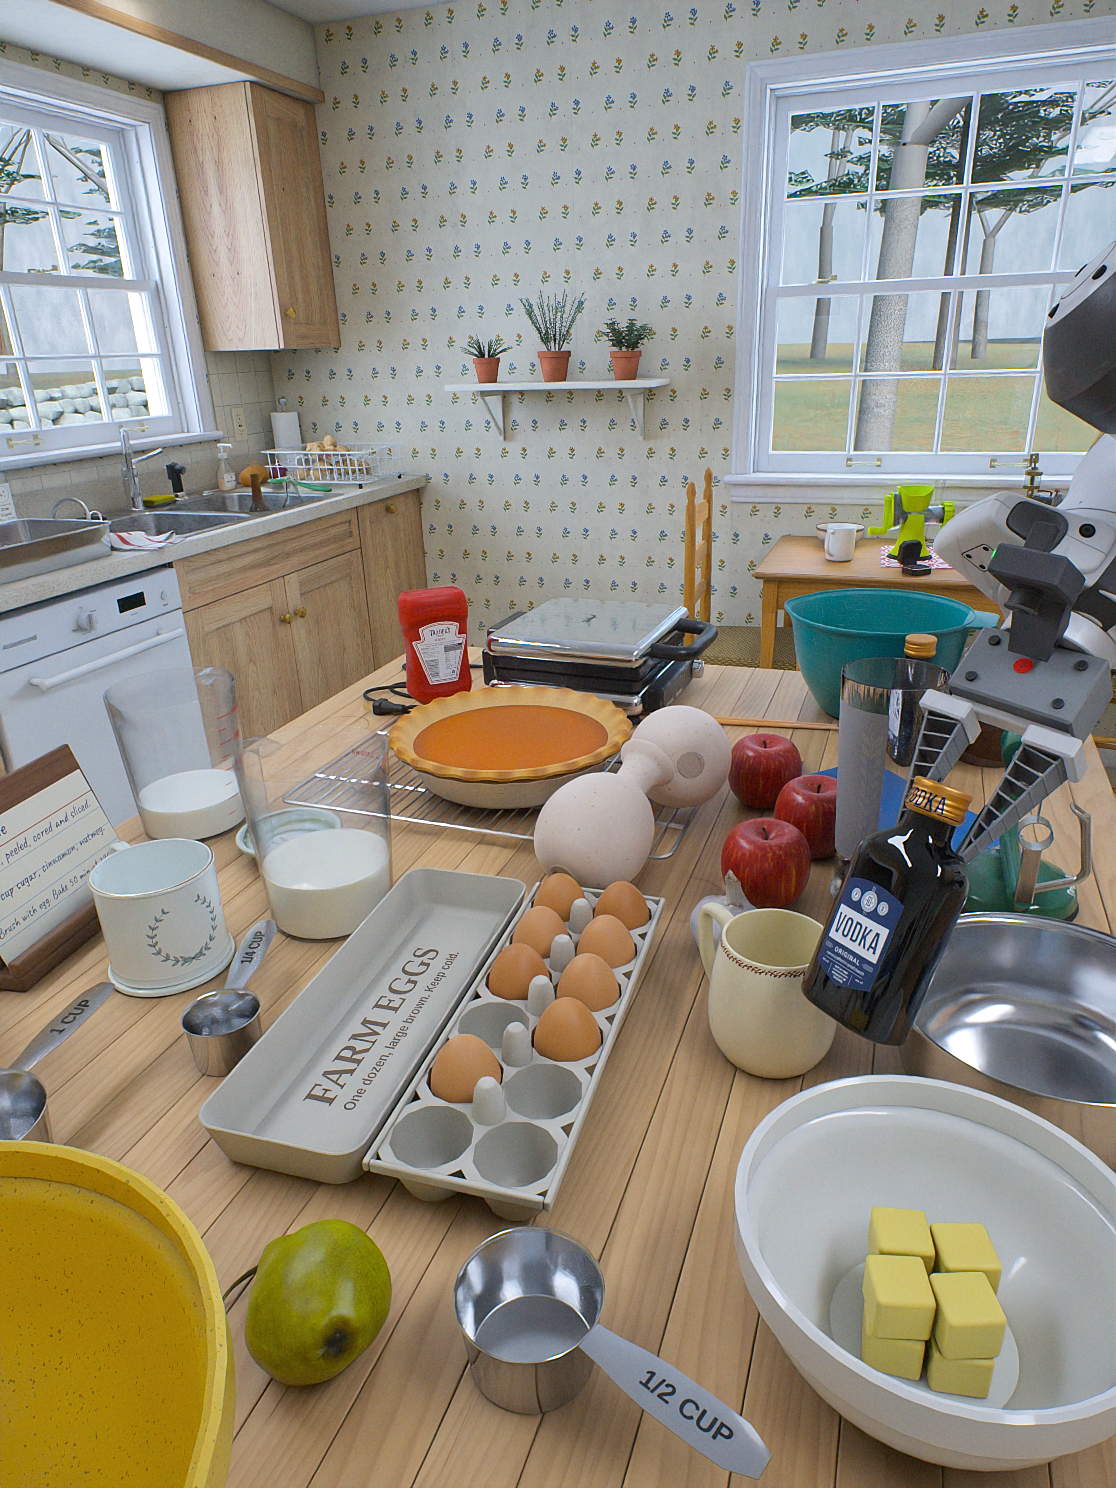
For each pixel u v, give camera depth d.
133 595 2.363
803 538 3.179
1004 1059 0.622
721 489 3.314
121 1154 0.573
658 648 1.169
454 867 0.878
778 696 1.270
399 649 3.671
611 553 3.533
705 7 2.810
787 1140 0.482
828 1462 0.404
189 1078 0.632
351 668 3.365
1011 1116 0.474
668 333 3.181
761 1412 0.423
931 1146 0.495
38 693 2.138
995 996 0.655
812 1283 0.463
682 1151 0.561
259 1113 0.596
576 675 1.193
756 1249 0.404
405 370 3.535
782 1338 0.385
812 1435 0.414
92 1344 0.409
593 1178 0.545
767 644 2.832
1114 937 0.616
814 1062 0.605
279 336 3.257
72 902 0.794
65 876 0.794
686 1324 0.463
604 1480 0.400
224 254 3.210
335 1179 0.537
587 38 2.941
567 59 2.980
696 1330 0.460
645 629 1.206
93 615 2.212
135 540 2.444
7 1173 0.413
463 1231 0.515
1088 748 1.080
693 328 3.150
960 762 1.056
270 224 3.133
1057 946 0.636
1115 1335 0.406
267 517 2.827
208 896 0.720
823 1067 0.622
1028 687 0.527
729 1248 0.500
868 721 0.724
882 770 0.733
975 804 0.961
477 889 0.795
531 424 3.452
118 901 0.684
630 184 3.052
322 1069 0.633
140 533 2.514
